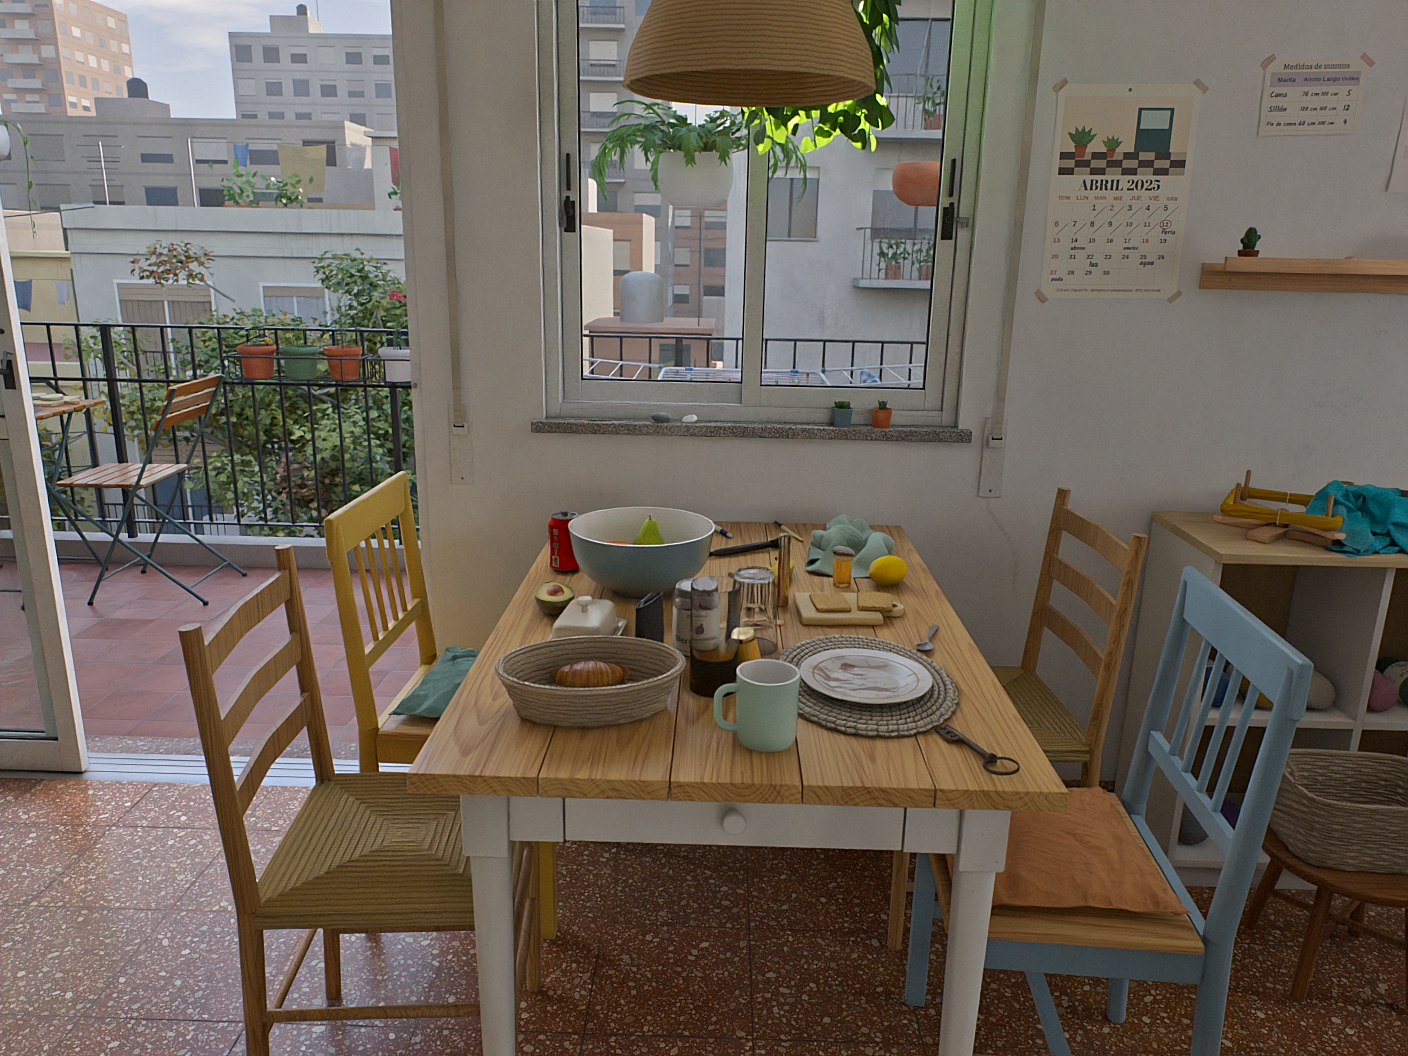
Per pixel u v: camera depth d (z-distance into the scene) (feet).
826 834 4.247
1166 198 7.140
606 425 7.555
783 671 4.355
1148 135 7.033
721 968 6.506
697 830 4.255
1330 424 7.538
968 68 7.057
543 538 7.909
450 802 5.615
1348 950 6.796
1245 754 8.185
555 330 7.572
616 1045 5.863
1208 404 7.519
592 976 6.412
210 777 4.451
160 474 12.864
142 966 6.419
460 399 7.572
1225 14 6.825
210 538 14.441
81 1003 6.100
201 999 6.152
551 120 7.183
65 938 6.661
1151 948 4.582
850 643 5.322
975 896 4.287
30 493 8.028
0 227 7.532
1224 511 6.963
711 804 4.221
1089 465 7.660
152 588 13.313
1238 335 7.382
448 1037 5.896
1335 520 6.611
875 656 5.025
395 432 13.880
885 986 6.377
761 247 7.406
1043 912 4.760
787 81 5.357
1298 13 6.813
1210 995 4.642
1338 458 7.604
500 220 7.283
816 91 5.296
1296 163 7.063
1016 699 7.064
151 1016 6.010
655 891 7.270
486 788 4.004
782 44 4.310
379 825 5.385
